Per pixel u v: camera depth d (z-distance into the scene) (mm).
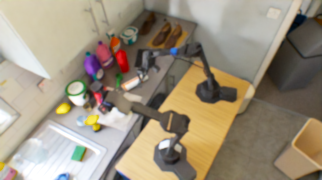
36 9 849
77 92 1474
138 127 1796
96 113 1517
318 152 2059
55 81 1494
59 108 1493
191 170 1179
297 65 2314
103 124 1465
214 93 1473
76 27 1073
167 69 1756
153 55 1387
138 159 1276
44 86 1401
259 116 2496
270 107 2566
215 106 1487
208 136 1354
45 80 1397
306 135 2069
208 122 1414
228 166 2161
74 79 1666
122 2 1353
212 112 1459
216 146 1314
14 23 790
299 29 2290
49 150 1366
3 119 1259
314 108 2546
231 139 2333
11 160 1324
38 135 1423
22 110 1329
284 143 2294
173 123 918
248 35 1963
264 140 2319
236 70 2353
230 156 2222
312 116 2482
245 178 2089
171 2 2072
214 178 2095
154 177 1212
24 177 1269
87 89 1547
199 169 1234
